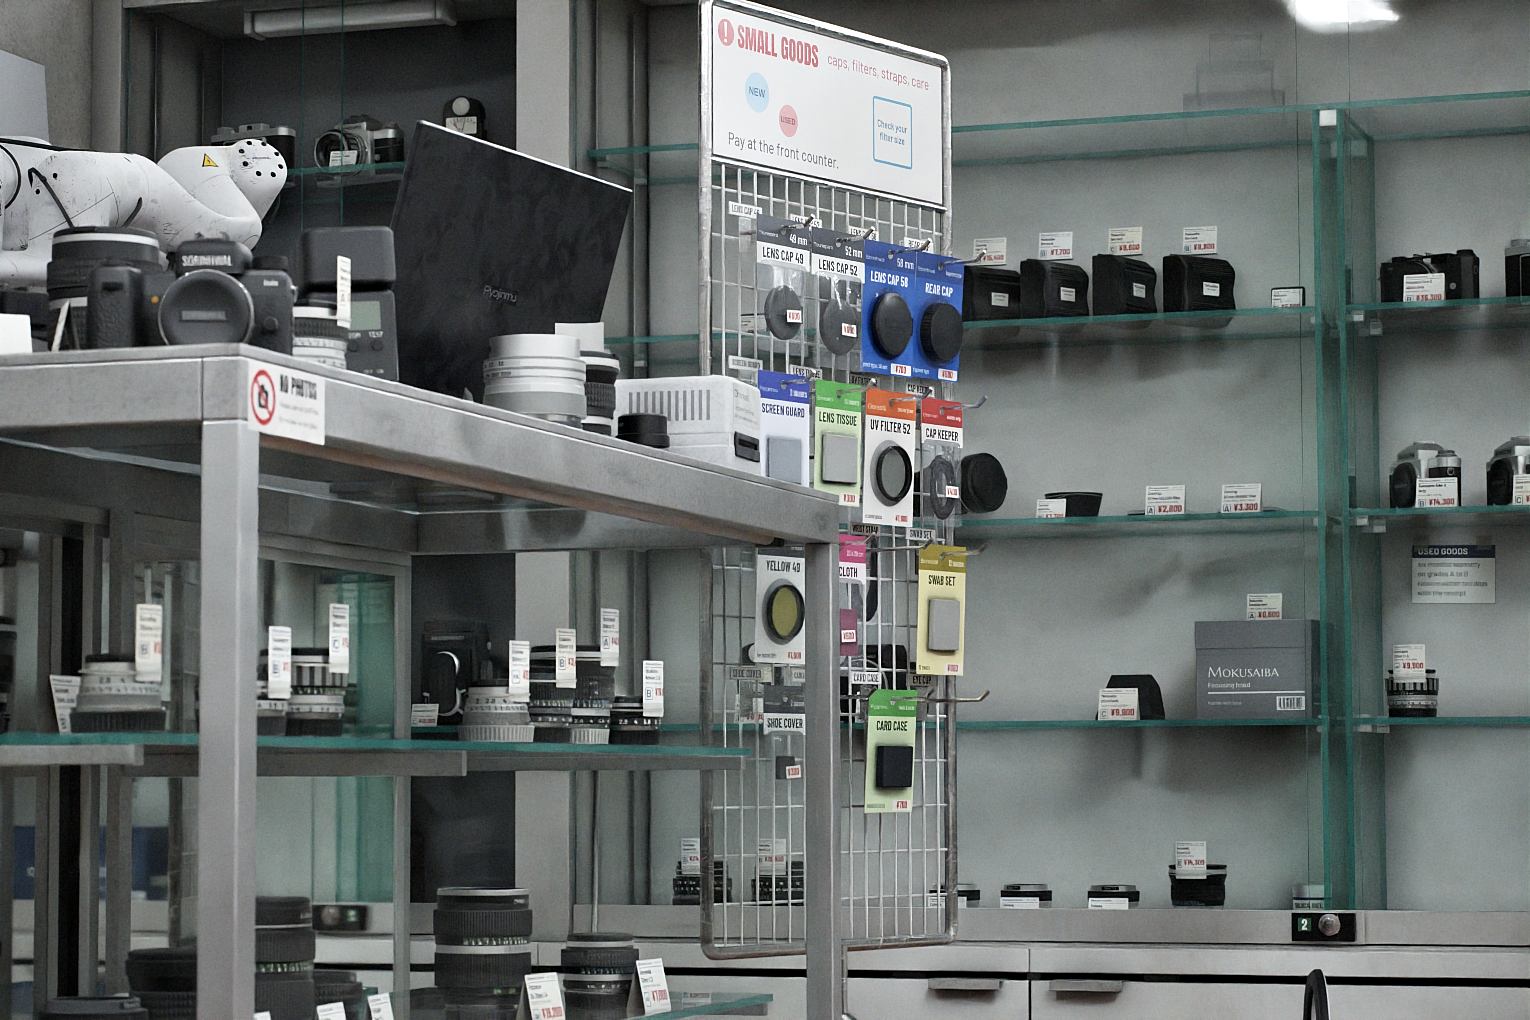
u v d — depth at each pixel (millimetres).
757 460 3158
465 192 2808
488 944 2774
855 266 3491
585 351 2854
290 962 2392
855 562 3466
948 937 3625
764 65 3460
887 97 3621
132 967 2295
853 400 3478
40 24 4803
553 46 4713
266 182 4132
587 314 3033
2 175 3821
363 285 2573
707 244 3369
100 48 4929
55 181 3837
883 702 3503
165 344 2296
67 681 2408
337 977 2501
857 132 3577
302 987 2399
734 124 3417
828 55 3544
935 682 3631
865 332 3516
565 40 4708
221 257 2293
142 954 2292
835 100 3550
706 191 3373
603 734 2962
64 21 4864
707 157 3376
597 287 3037
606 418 2870
